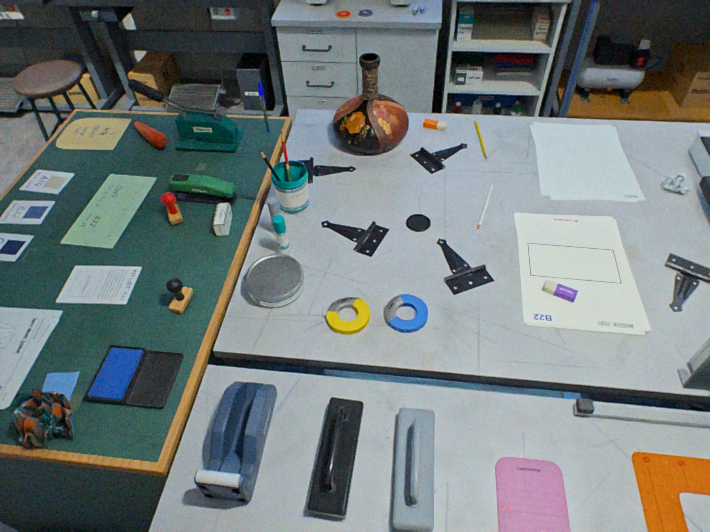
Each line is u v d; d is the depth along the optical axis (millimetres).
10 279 1119
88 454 856
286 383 905
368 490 781
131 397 918
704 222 1122
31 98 2543
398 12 2386
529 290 1000
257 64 3129
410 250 1102
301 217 1183
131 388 925
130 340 1002
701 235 1097
